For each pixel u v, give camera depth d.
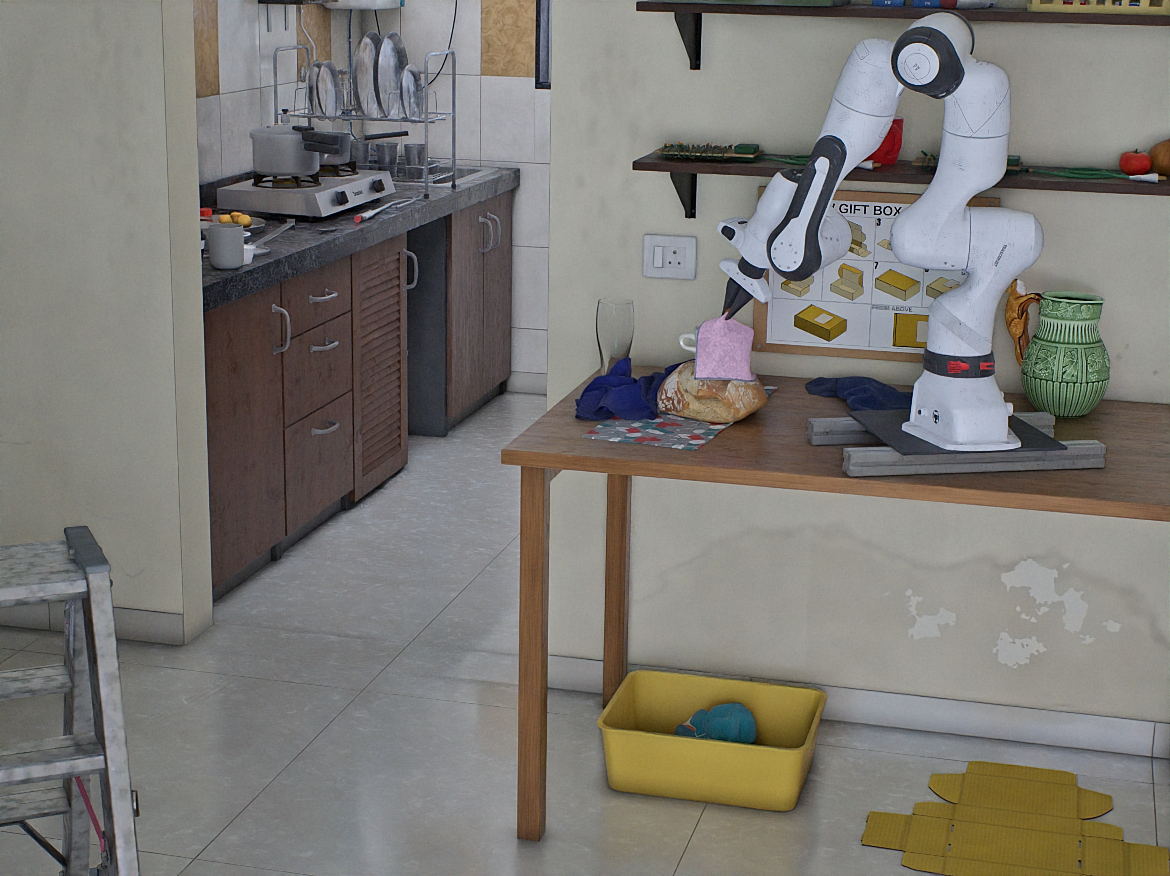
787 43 3.837
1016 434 3.345
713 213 3.956
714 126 3.913
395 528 5.435
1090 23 3.459
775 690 3.957
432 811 3.680
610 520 4.074
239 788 3.763
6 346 4.443
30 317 4.409
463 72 6.856
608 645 4.143
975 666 4.044
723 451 3.379
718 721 3.772
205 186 5.737
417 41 6.871
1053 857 3.535
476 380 6.663
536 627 3.461
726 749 3.684
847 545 4.052
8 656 4.424
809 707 3.944
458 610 4.782
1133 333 3.802
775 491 4.063
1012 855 3.540
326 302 5.269
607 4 3.909
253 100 6.064
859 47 3.213
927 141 3.814
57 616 4.573
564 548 4.214
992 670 4.037
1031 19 3.483
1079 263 3.797
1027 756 3.982
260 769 3.851
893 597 4.054
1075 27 3.694
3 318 4.427
